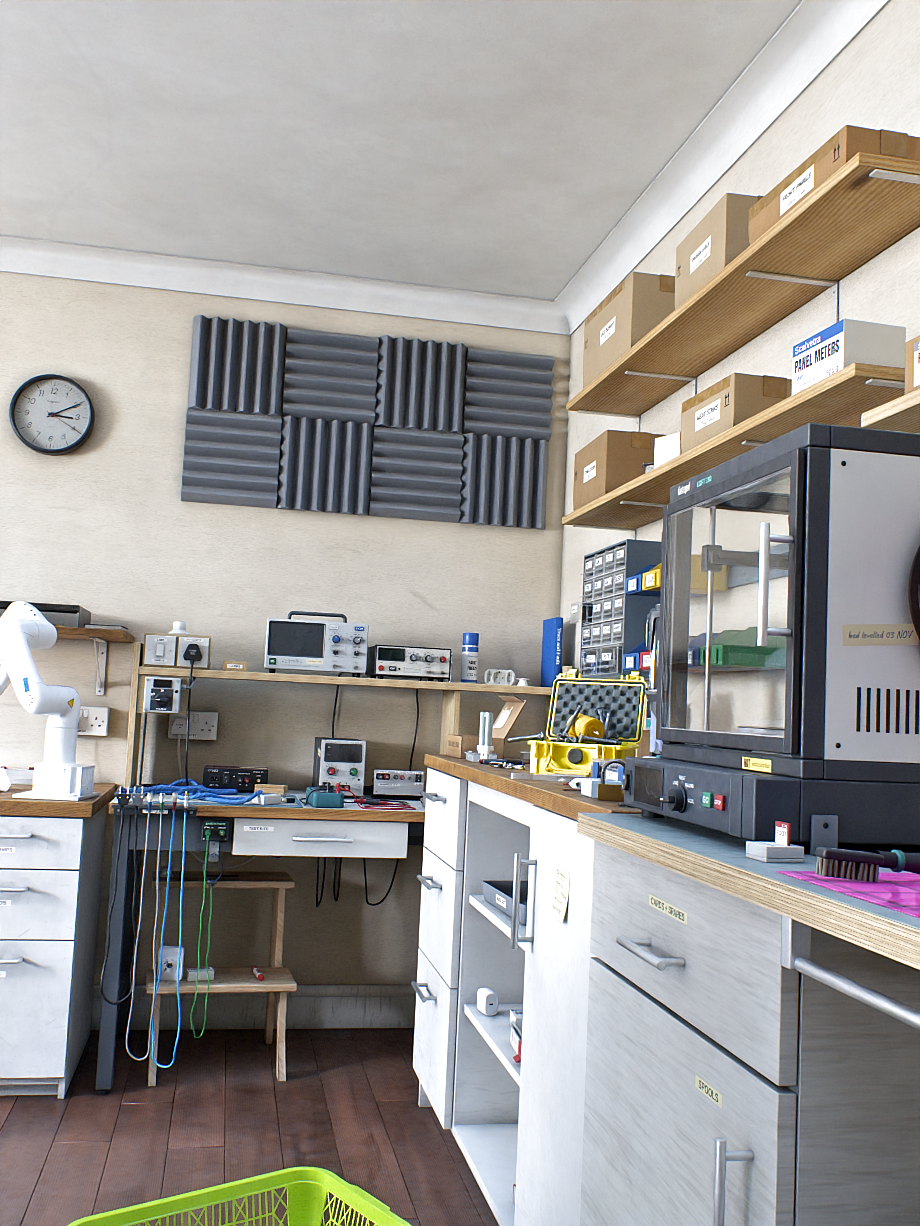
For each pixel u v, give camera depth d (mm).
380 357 3764
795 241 1975
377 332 3791
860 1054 985
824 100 2247
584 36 2321
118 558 3577
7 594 3505
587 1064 1457
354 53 2421
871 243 1968
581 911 1668
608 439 2821
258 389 3659
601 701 2454
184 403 3651
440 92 2559
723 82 2465
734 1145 1042
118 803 2868
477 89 2540
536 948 1888
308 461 3695
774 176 2444
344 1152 2609
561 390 3902
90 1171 2442
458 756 2847
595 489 2889
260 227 3345
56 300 3596
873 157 1699
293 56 2444
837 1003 984
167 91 2611
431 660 3473
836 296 2142
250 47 2417
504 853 2582
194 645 3323
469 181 2987
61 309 3597
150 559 3595
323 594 3694
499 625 3800
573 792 1849
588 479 2954
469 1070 2532
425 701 3733
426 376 3780
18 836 2835
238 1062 3211
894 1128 986
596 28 2292
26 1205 2268
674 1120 1178
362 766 3395
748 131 2564
